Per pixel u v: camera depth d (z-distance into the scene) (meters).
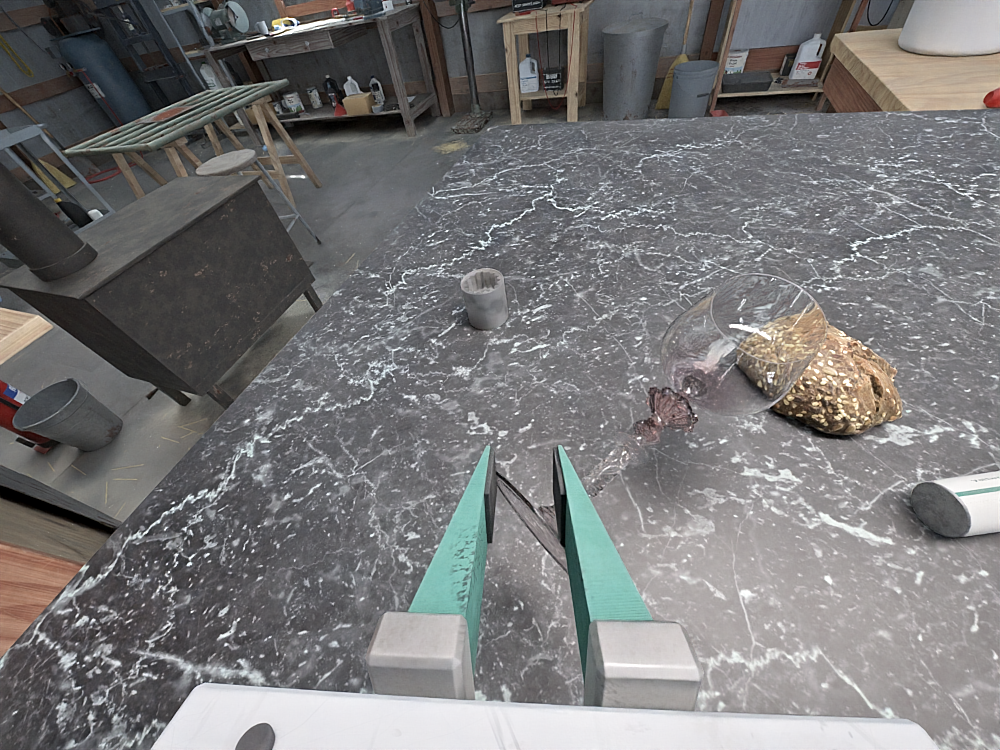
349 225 2.653
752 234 0.455
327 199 3.020
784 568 0.232
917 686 0.190
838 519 0.245
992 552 0.221
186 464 0.355
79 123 4.786
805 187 0.505
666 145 0.653
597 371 0.354
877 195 0.469
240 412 0.388
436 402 0.359
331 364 0.415
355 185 3.124
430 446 0.328
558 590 0.243
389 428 0.347
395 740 0.064
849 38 1.017
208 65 4.301
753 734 0.062
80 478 1.523
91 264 1.126
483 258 0.507
